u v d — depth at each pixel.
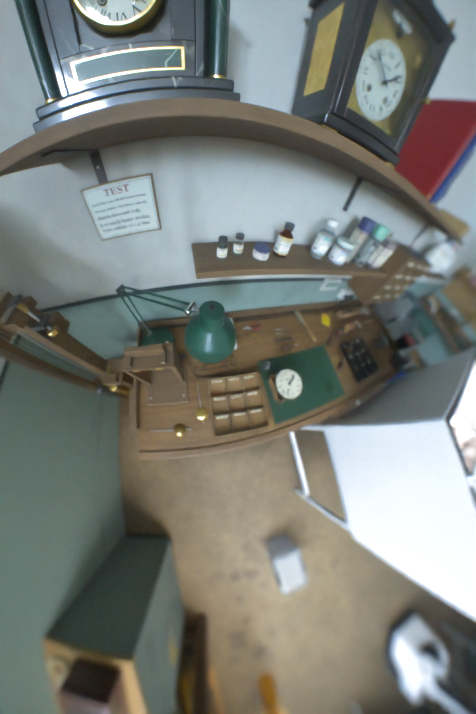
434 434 0.163
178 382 0.641
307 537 0.592
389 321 0.803
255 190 0.337
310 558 0.461
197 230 0.428
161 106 0.086
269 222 0.426
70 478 0.500
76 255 0.396
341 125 0.104
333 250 0.420
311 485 0.882
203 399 0.616
